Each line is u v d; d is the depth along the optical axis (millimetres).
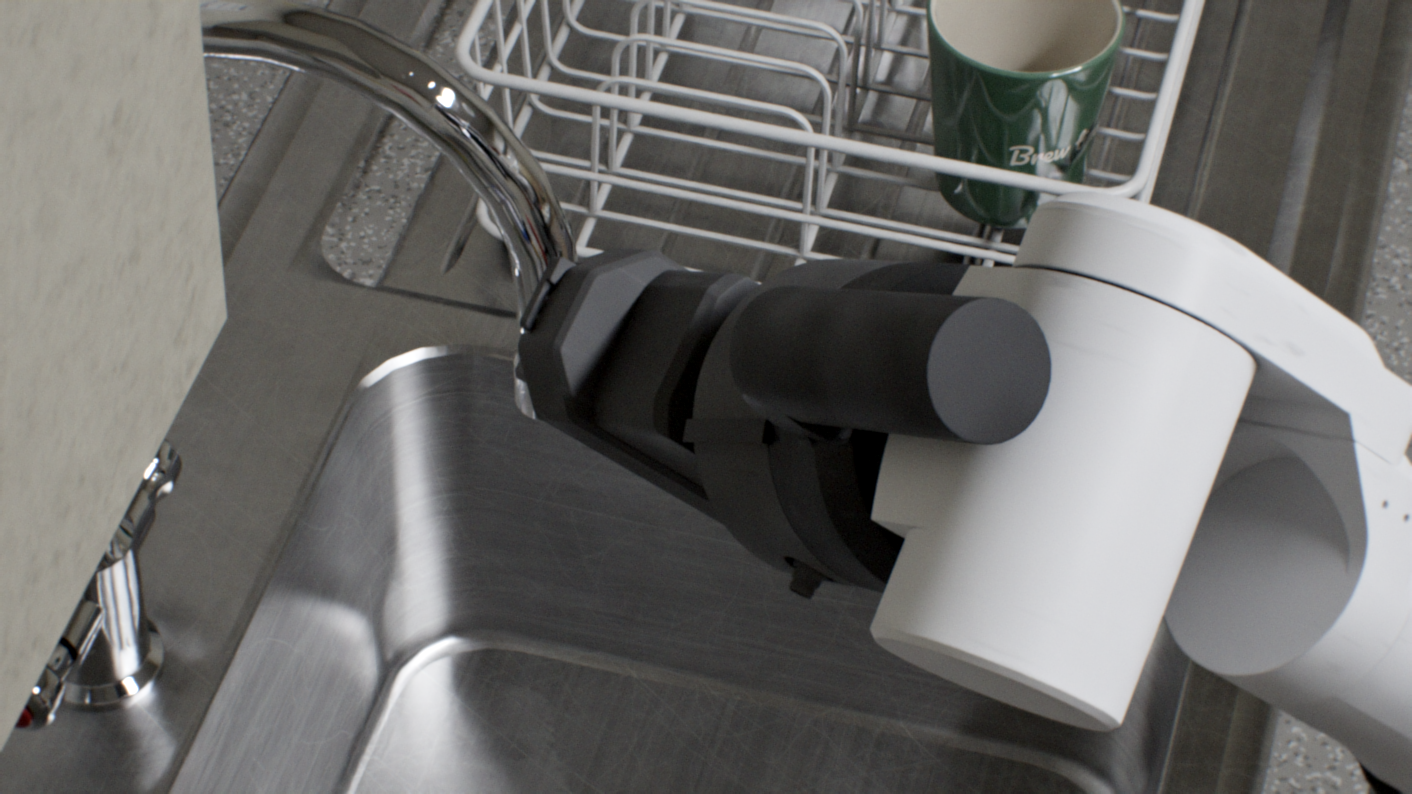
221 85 1734
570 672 1707
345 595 1617
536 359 1044
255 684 1517
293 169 1690
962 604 872
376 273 1645
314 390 1589
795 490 948
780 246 1632
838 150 1535
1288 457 963
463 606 1708
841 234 1675
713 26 1778
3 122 710
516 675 1705
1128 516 874
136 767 1440
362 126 1712
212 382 1591
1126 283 880
